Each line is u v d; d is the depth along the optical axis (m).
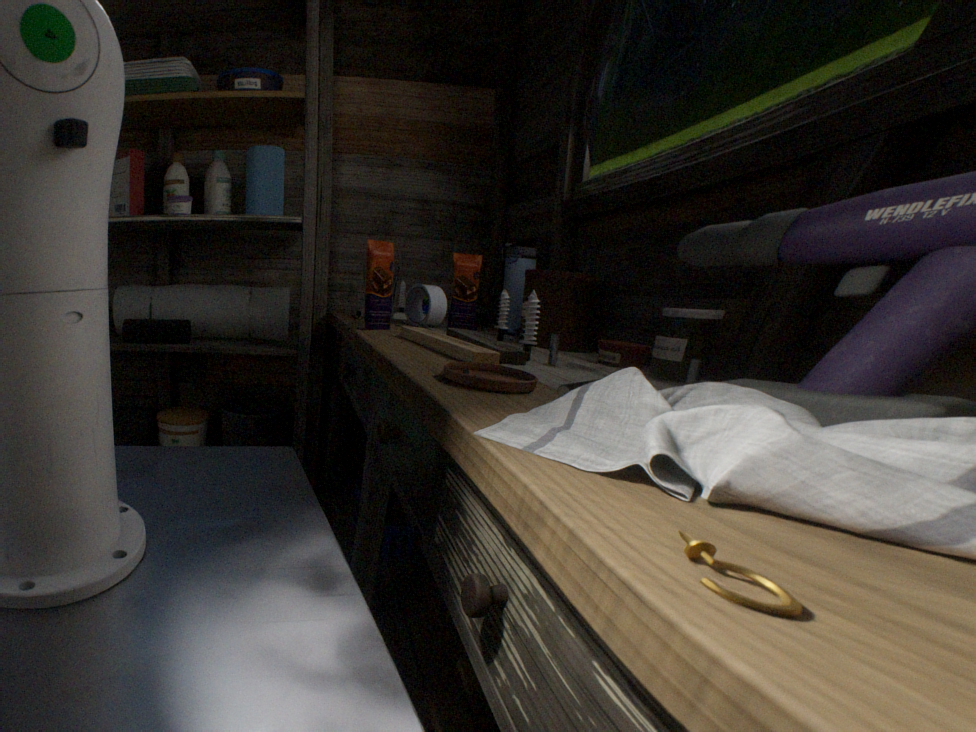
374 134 1.453
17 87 0.168
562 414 0.374
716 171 0.630
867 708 0.115
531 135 1.228
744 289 0.625
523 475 0.269
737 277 0.634
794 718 0.113
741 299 0.622
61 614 0.222
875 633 0.140
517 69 1.286
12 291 0.196
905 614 0.150
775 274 0.551
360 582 0.974
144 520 0.321
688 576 0.163
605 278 0.935
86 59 0.180
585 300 0.851
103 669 0.189
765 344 0.556
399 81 1.388
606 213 0.898
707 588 0.156
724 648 0.129
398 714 0.166
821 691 0.118
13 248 0.191
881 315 0.329
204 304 1.453
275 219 1.276
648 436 0.253
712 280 0.671
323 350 1.630
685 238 0.420
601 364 0.740
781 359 0.556
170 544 0.293
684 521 0.206
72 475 0.233
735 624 0.138
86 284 0.220
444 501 0.476
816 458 0.202
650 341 0.797
